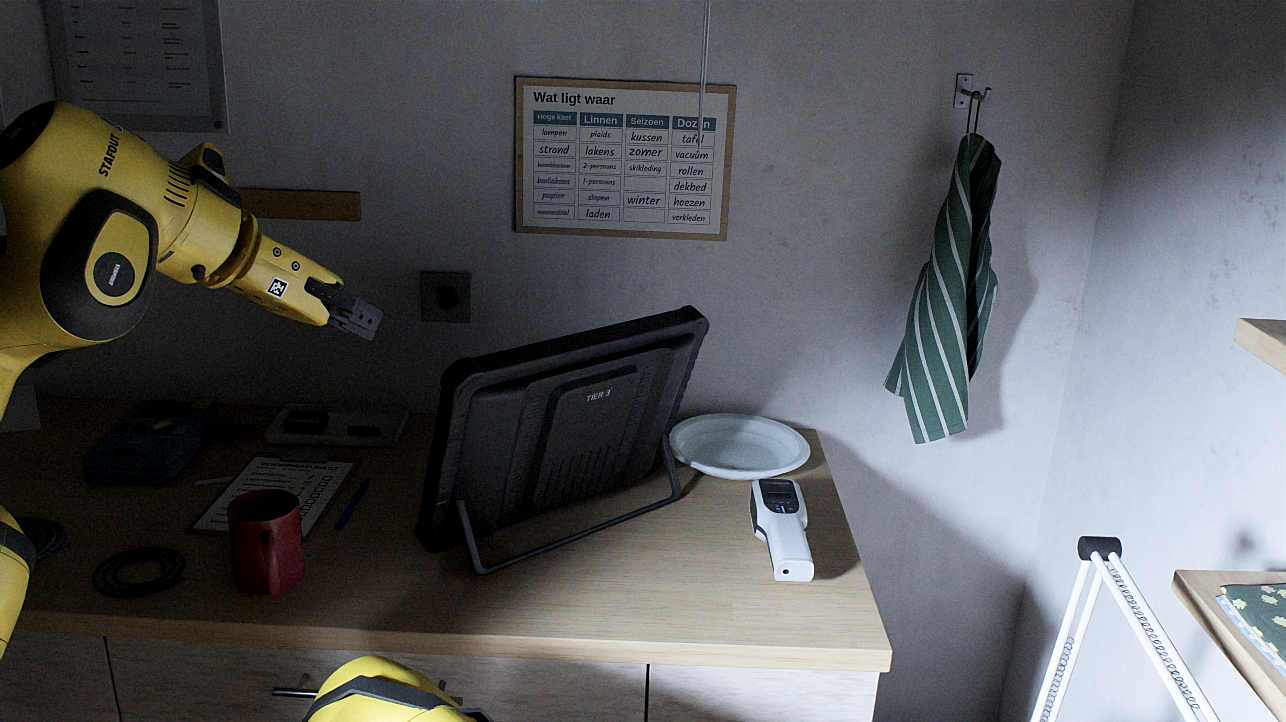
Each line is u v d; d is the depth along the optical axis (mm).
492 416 1176
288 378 1685
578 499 1407
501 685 1189
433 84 1521
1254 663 810
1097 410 1550
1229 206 1210
